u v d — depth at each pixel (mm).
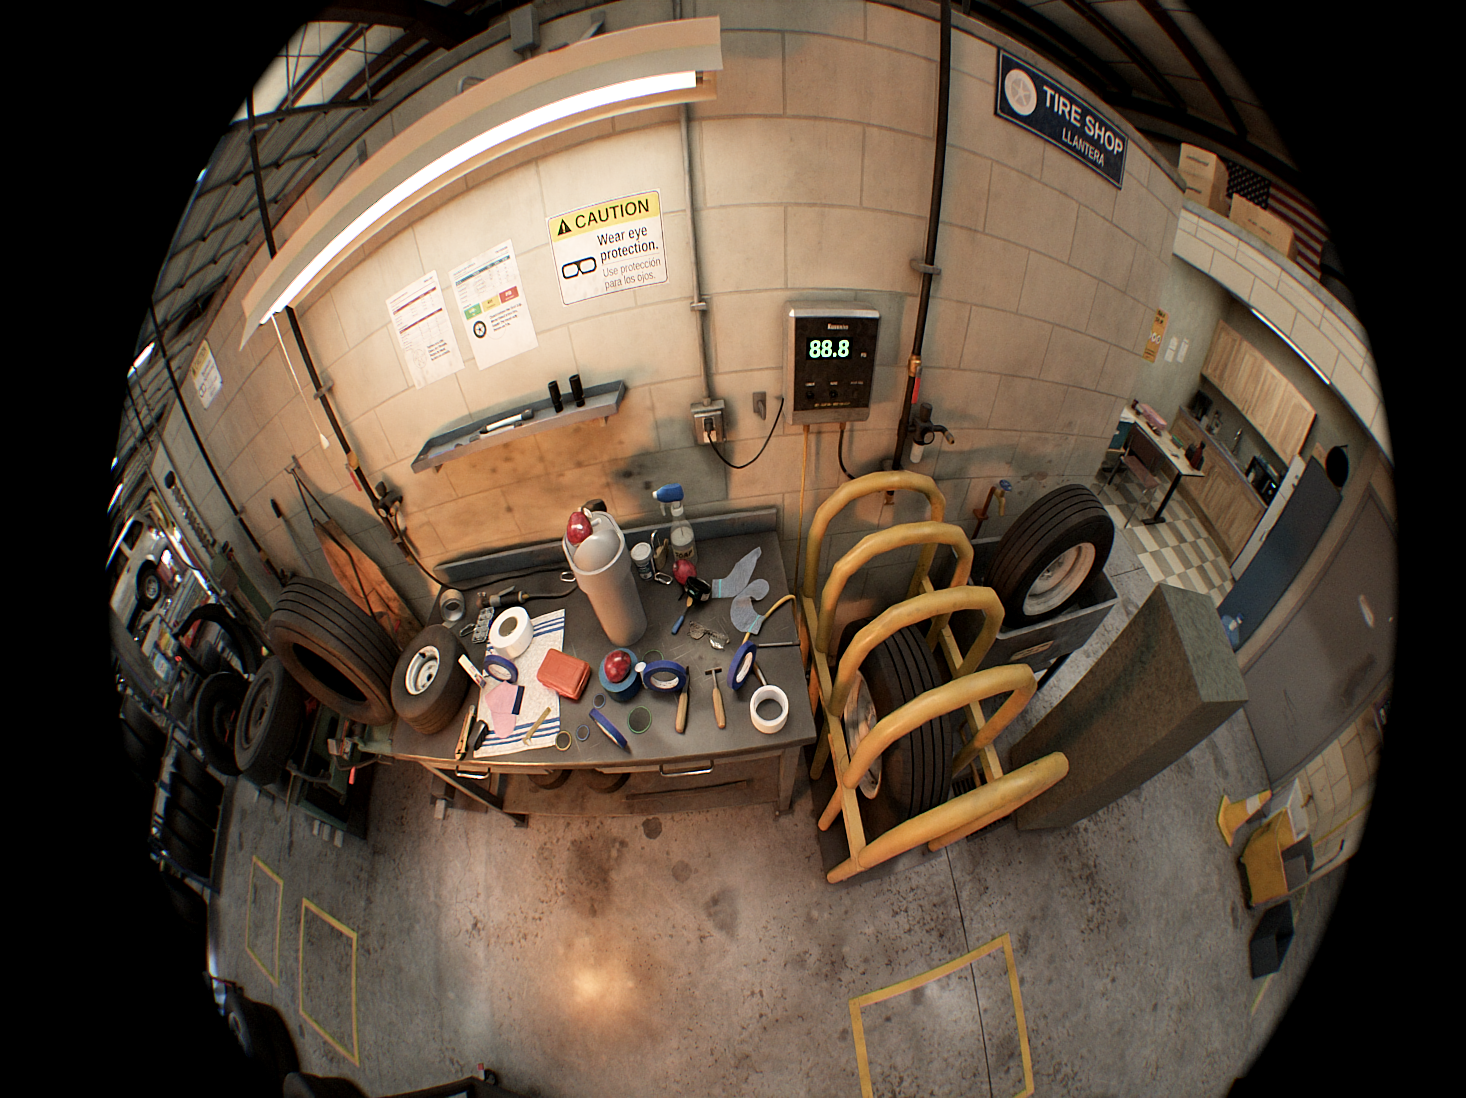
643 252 784
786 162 675
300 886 944
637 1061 964
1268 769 969
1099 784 983
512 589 1208
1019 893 1278
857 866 954
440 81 318
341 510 1001
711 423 1054
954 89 510
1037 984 985
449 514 1167
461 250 643
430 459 884
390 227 510
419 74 272
